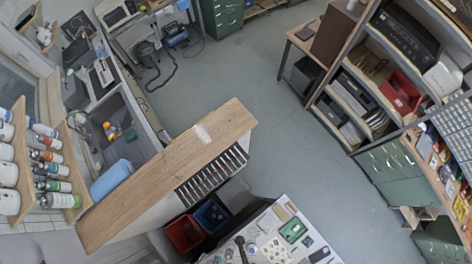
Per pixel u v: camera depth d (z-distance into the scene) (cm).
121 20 150.6
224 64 240.9
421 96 106.4
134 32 207.8
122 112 142.2
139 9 165.4
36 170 52.7
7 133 38.1
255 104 221.3
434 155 105.1
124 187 70.2
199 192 79.2
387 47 87.1
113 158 111.9
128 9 147.3
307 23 163.8
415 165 115.5
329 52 132.6
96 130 123.0
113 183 72.4
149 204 68.3
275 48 250.7
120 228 64.6
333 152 202.2
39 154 53.9
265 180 193.5
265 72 236.4
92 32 148.7
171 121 215.2
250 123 79.1
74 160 68.7
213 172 82.1
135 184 70.8
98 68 131.1
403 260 154.6
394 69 113.5
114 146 114.7
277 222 107.1
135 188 70.2
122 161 78.9
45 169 52.8
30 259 31.7
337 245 168.9
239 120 79.5
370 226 173.3
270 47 251.2
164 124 214.1
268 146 205.1
